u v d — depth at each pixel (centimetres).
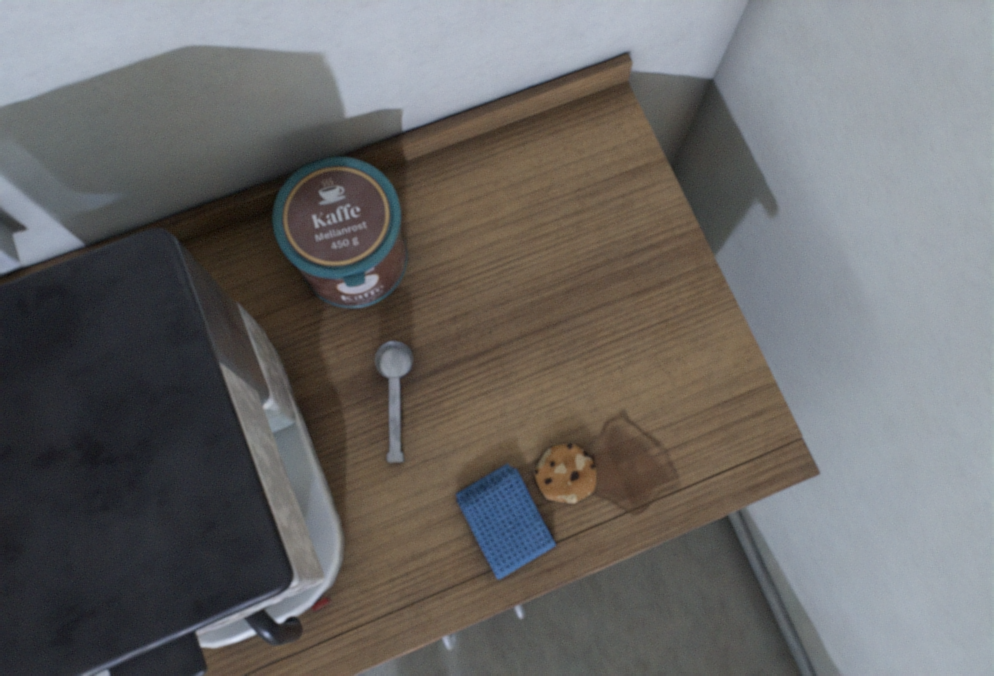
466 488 89.9
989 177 73.7
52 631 54.8
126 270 60.9
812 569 148.0
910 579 114.9
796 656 170.4
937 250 83.9
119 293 60.4
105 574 55.7
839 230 99.5
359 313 95.1
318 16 73.1
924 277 87.5
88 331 59.7
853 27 83.5
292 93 81.7
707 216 134.5
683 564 176.7
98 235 91.5
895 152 84.5
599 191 99.4
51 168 77.9
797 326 118.9
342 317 95.0
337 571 86.5
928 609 113.2
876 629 131.6
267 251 96.7
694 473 91.6
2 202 79.7
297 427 87.9
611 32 94.4
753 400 93.7
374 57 81.6
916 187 83.4
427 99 92.2
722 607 174.7
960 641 108.3
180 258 61.8
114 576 55.7
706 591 175.4
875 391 105.3
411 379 93.4
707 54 108.5
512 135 100.9
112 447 57.8
